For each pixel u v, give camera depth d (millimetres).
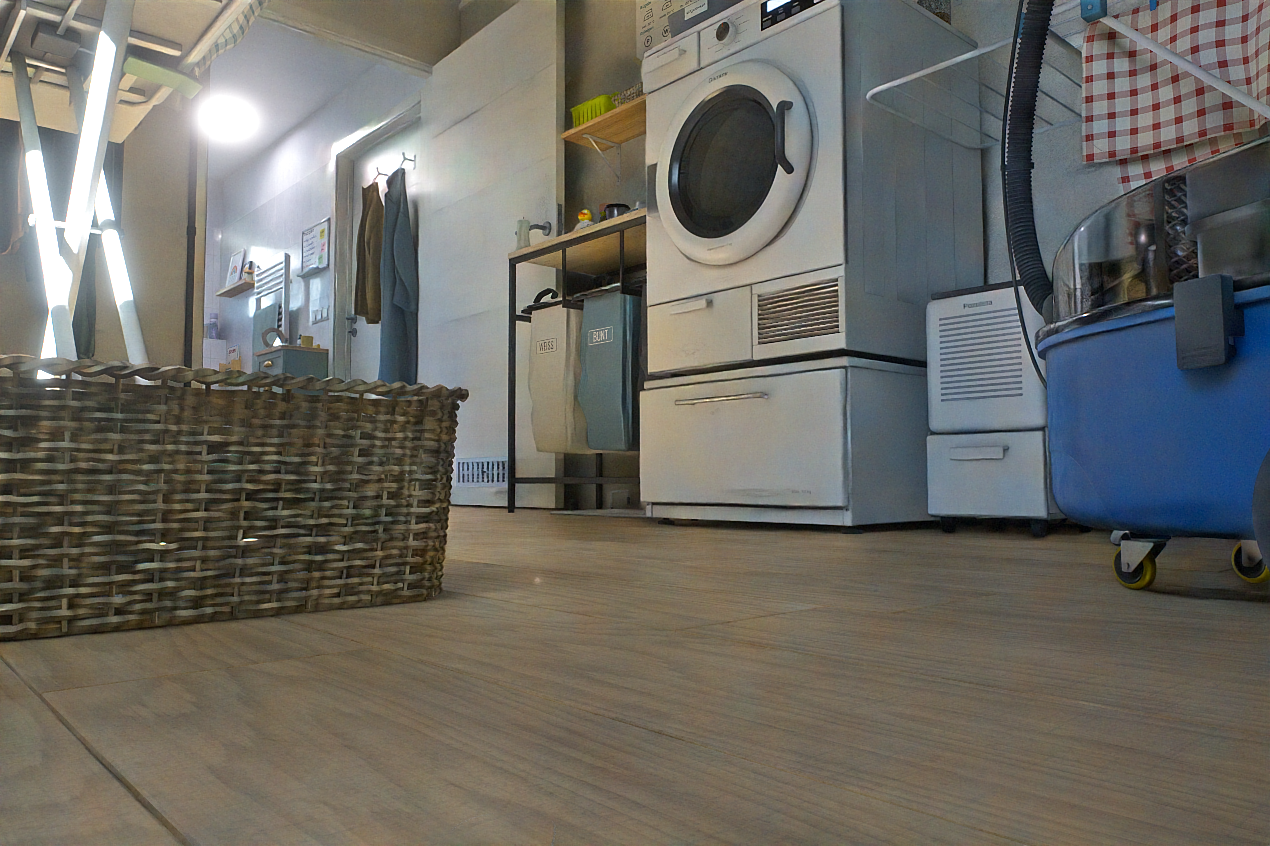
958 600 830
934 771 344
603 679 504
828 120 1880
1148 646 599
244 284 6191
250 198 6431
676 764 354
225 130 5907
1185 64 1372
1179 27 1452
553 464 3291
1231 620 709
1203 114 1422
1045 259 2172
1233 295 683
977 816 298
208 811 305
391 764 355
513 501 3088
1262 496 651
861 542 1591
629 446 2759
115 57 1164
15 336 3061
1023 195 1169
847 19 1887
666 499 2169
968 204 2193
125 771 347
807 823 293
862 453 1838
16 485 628
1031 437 1717
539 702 453
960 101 2190
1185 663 544
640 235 2846
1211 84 1348
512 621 713
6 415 622
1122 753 366
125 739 390
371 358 5077
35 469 635
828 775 340
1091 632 655
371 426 791
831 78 1879
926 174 2068
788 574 1060
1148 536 870
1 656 583
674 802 312
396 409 810
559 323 3002
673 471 2154
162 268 3376
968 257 2181
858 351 1872
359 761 359
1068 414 866
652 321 2264
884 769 347
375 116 4964
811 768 348
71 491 648
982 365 1795
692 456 2109
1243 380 686
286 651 591
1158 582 968
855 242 1869
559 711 435
